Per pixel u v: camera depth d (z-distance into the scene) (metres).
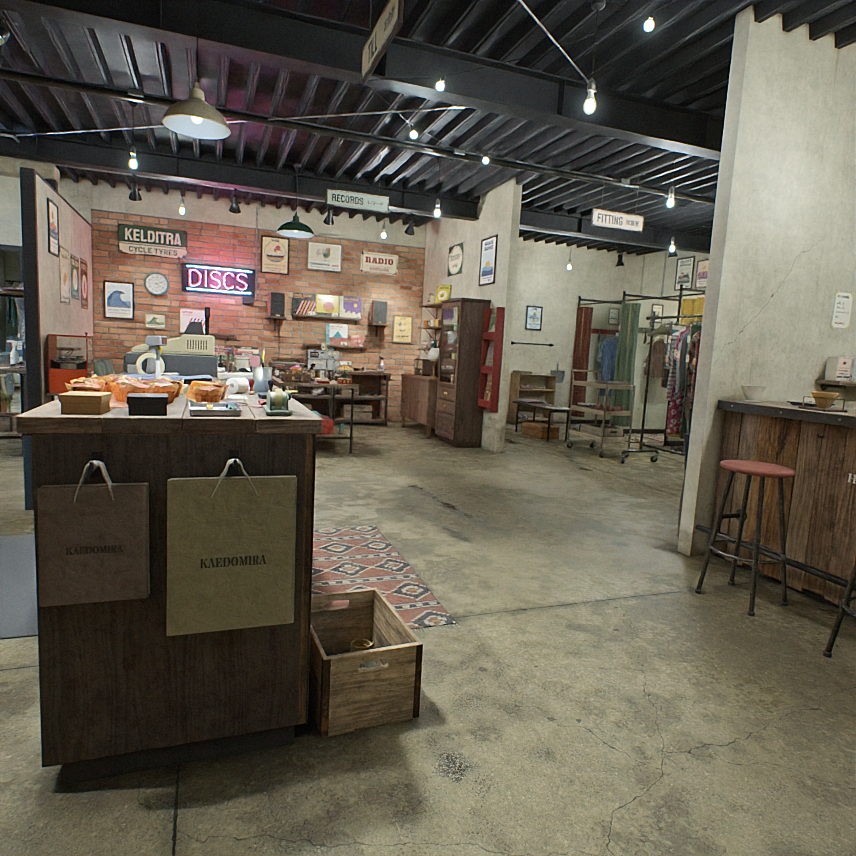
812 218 3.423
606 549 3.501
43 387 5.239
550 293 9.665
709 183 5.901
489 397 6.690
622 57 3.538
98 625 1.420
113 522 1.347
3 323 10.552
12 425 5.297
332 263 8.393
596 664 2.176
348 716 1.709
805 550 2.923
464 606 2.612
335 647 2.125
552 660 2.188
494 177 6.316
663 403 9.298
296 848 1.315
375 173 6.299
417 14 3.244
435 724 1.777
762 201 3.279
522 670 2.107
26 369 5.084
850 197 3.503
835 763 1.697
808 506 2.910
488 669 2.102
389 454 6.245
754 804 1.521
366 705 1.728
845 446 2.743
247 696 1.571
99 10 2.982
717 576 3.151
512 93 3.790
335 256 8.394
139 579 1.381
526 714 1.850
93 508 1.329
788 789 1.582
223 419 1.455
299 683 1.616
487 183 6.482
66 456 1.348
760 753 1.723
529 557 3.291
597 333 10.020
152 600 1.455
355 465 5.574
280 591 1.501
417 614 2.496
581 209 7.229
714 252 3.297
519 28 3.387
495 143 5.312
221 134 3.112
